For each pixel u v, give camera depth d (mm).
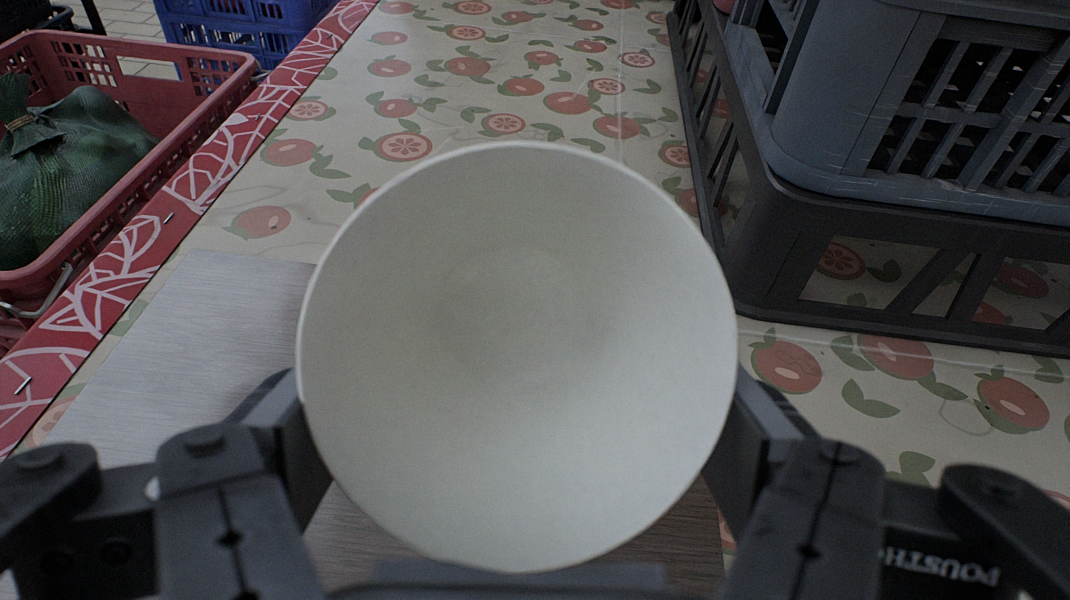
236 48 1607
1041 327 439
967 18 294
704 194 514
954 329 416
